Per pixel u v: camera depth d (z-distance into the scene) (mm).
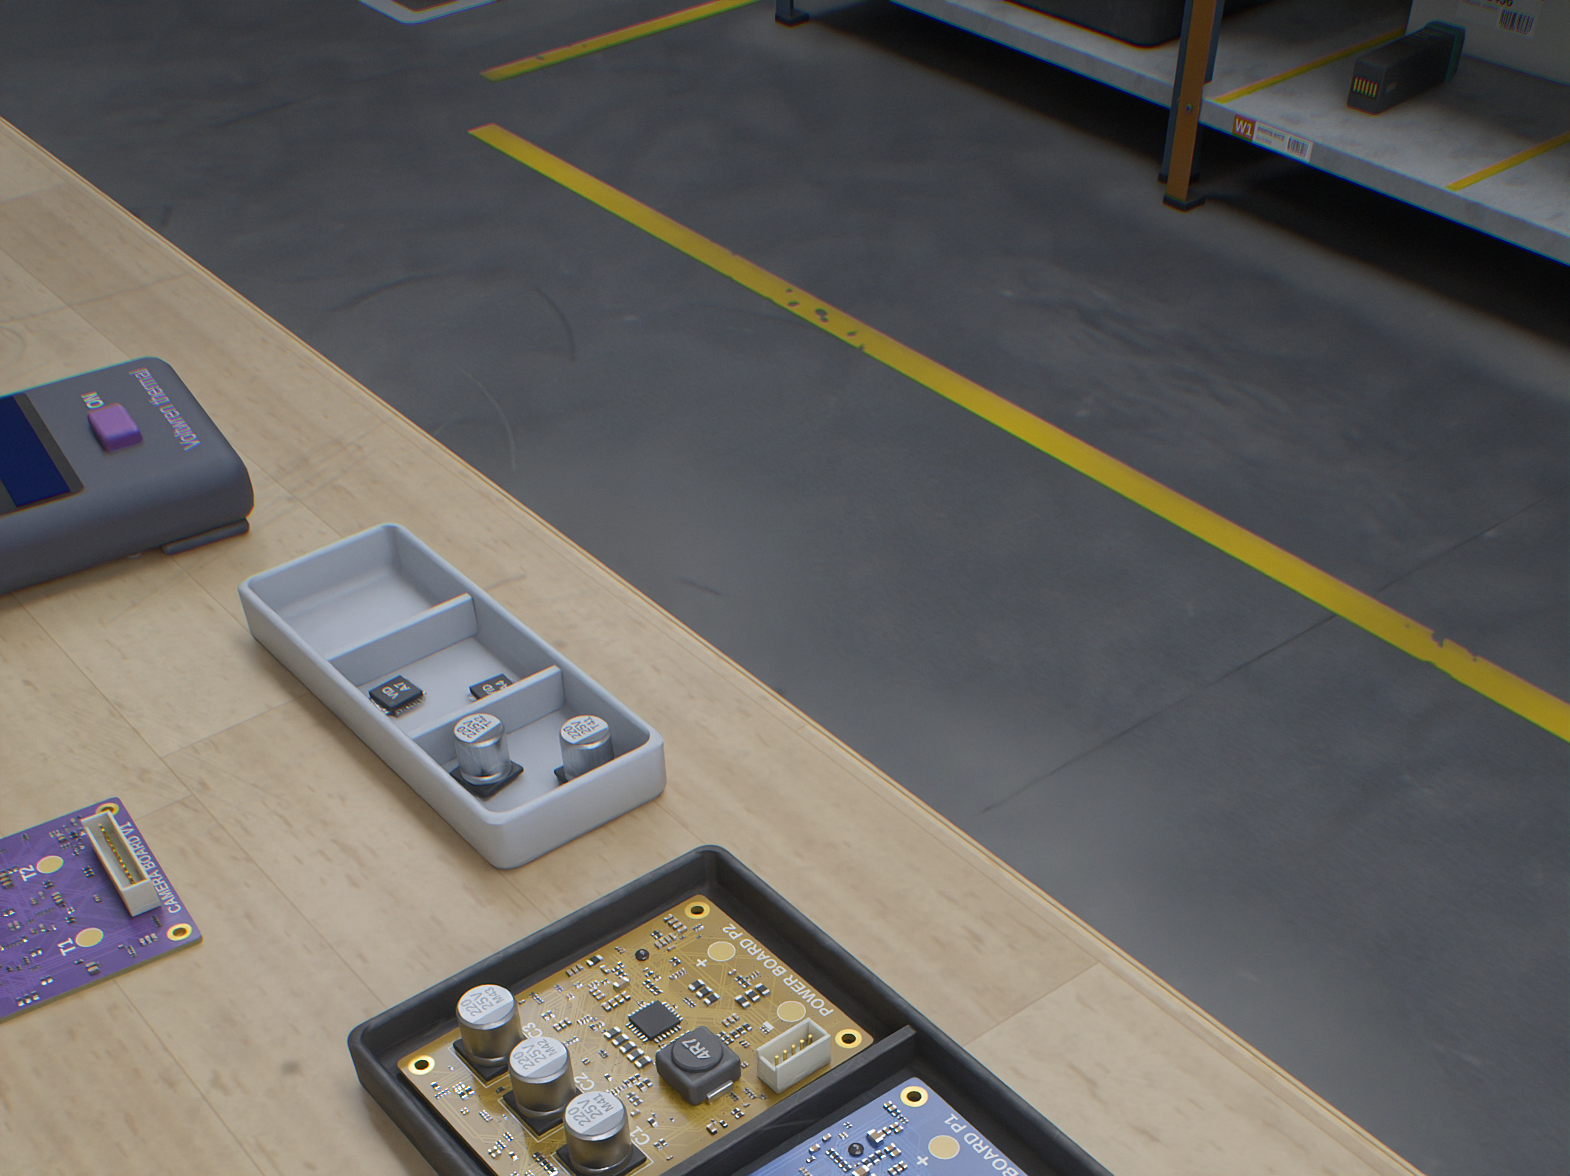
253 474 517
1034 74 2690
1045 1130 326
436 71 2786
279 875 401
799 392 2078
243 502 485
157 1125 353
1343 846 1528
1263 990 1419
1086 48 2429
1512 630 1723
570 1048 355
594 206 2436
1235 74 2298
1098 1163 321
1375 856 1518
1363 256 2255
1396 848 1524
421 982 377
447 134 2619
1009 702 1677
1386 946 1447
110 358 567
